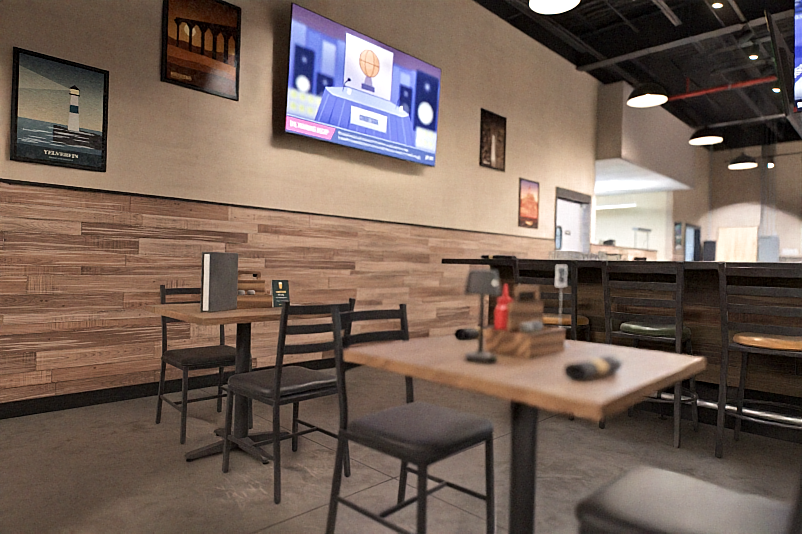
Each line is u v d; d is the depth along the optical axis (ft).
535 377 3.820
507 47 22.452
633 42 25.091
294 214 14.768
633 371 4.145
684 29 23.458
